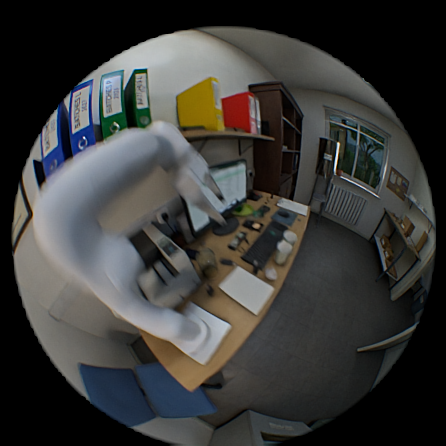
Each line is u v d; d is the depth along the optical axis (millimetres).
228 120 579
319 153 1203
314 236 1726
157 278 425
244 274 571
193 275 495
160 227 733
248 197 1175
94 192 59
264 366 633
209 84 234
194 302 501
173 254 418
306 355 605
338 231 1747
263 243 702
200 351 324
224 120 593
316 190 1954
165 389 272
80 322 295
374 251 1197
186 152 191
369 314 564
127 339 707
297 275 1286
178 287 445
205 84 238
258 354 735
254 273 590
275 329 891
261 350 760
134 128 212
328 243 1574
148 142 105
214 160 832
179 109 396
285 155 1413
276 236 739
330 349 545
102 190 68
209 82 225
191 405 202
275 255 658
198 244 776
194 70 237
